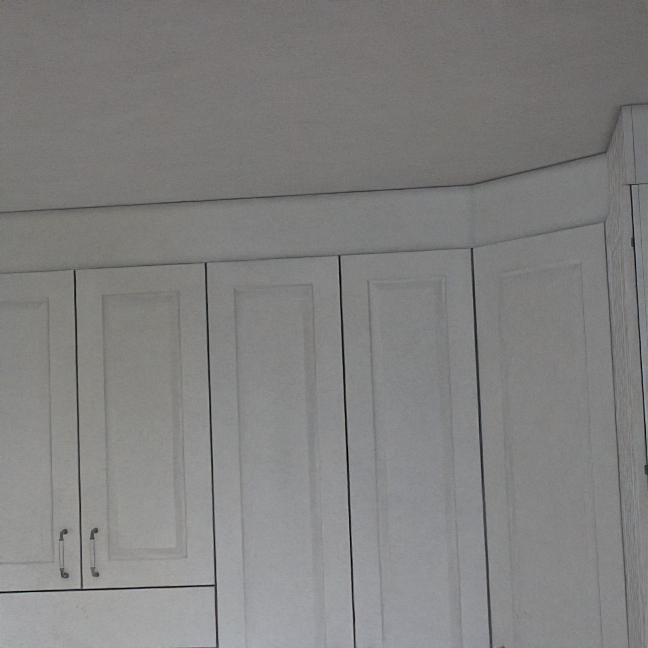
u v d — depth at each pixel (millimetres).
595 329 3118
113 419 3461
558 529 3179
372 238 3443
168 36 2195
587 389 3135
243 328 3447
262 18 2126
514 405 3287
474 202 3419
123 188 3315
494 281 3346
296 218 3467
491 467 3335
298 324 3432
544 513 3211
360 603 3359
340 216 3456
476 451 3362
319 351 3421
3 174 3118
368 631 3352
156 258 3495
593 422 3114
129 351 3469
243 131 2814
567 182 3205
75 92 2488
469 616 3330
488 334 3355
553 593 3184
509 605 3281
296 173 3224
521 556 3258
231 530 3406
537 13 2154
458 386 3379
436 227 3429
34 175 3140
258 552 3395
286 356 3428
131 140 2853
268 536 3395
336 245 3451
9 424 3485
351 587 3366
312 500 3393
